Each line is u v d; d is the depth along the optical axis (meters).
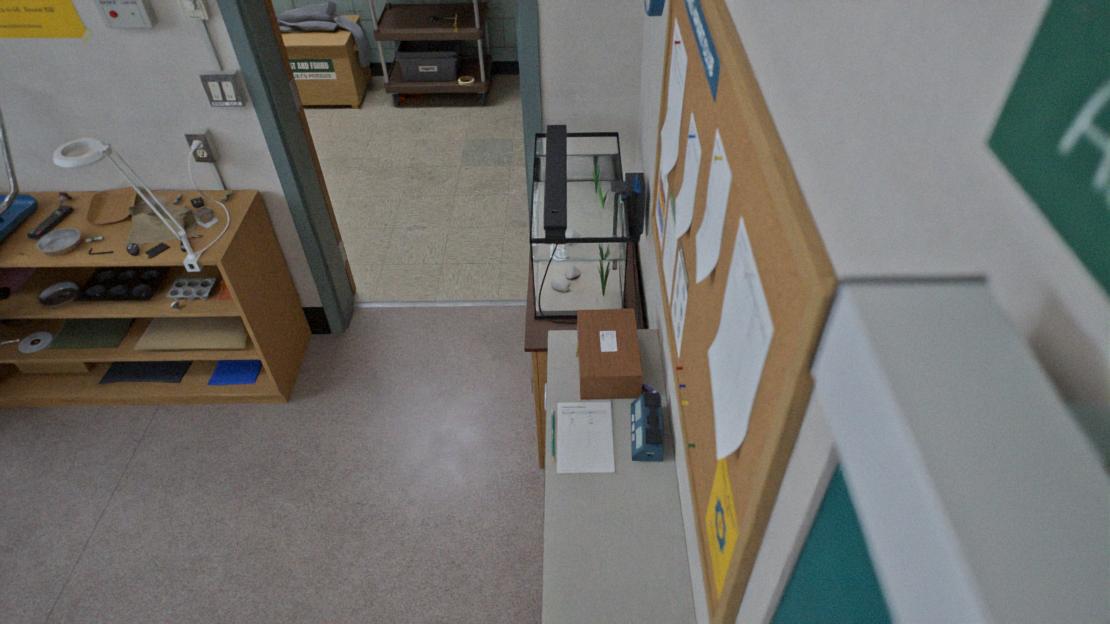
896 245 0.555
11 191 2.592
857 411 0.361
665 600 1.528
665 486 1.726
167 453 2.907
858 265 0.629
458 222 3.982
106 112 2.612
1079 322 0.359
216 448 2.920
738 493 1.036
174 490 2.784
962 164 0.462
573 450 1.800
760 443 0.910
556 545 1.621
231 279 2.590
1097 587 0.261
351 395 3.107
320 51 4.629
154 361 3.145
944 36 0.483
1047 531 0.276
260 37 2.483
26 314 2.711
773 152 0.832
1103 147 0.339
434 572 2.529
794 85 0.802
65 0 2.341
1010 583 0.262
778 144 0.844
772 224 0.843
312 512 2.705
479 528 2.647
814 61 0.736
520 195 4.159
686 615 1.505
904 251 0.542
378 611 2.434
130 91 2.556
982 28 0.439
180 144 2.701
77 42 2.437
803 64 0.771
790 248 0.775
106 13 2.325
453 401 3.075
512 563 2.548
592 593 1.541
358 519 2.681
